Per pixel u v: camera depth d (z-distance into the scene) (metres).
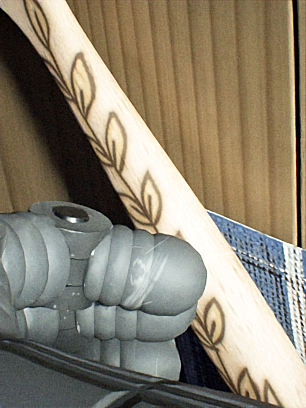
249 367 0.232
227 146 0.230
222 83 0.221
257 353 0.231
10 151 0.309
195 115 0.233
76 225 0.118
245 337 0.231
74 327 0.135
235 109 0.222
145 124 0.237
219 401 0.073
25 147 0.301
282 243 0.229
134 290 0.119
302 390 0.232
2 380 0.074
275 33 0.201
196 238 0.231
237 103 0.220
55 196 0.302
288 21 0.197
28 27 0.242
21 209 0.323
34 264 0.112
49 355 0.077
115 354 0.143
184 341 0.283
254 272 0.242
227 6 0.208
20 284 0.111
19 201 0.321
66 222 0.118
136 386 0.074
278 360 0.231
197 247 0.231
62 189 0.297
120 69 0.246
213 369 0.278
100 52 0.249
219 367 0.241
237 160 0.230
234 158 0.231
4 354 0.076
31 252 0.112
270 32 0.202
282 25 0.199
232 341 0.232
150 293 0.119
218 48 0.216
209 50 0.219
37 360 0.076
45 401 0.072
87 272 0.118
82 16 0.247
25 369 0.075
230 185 0.236
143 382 0.075
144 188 0.233
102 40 0.246
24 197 0.317
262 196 0.230
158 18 0.226
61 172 0.292
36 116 0.287
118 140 0.233
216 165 0.237
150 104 0.244
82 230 0.117
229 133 0.228
